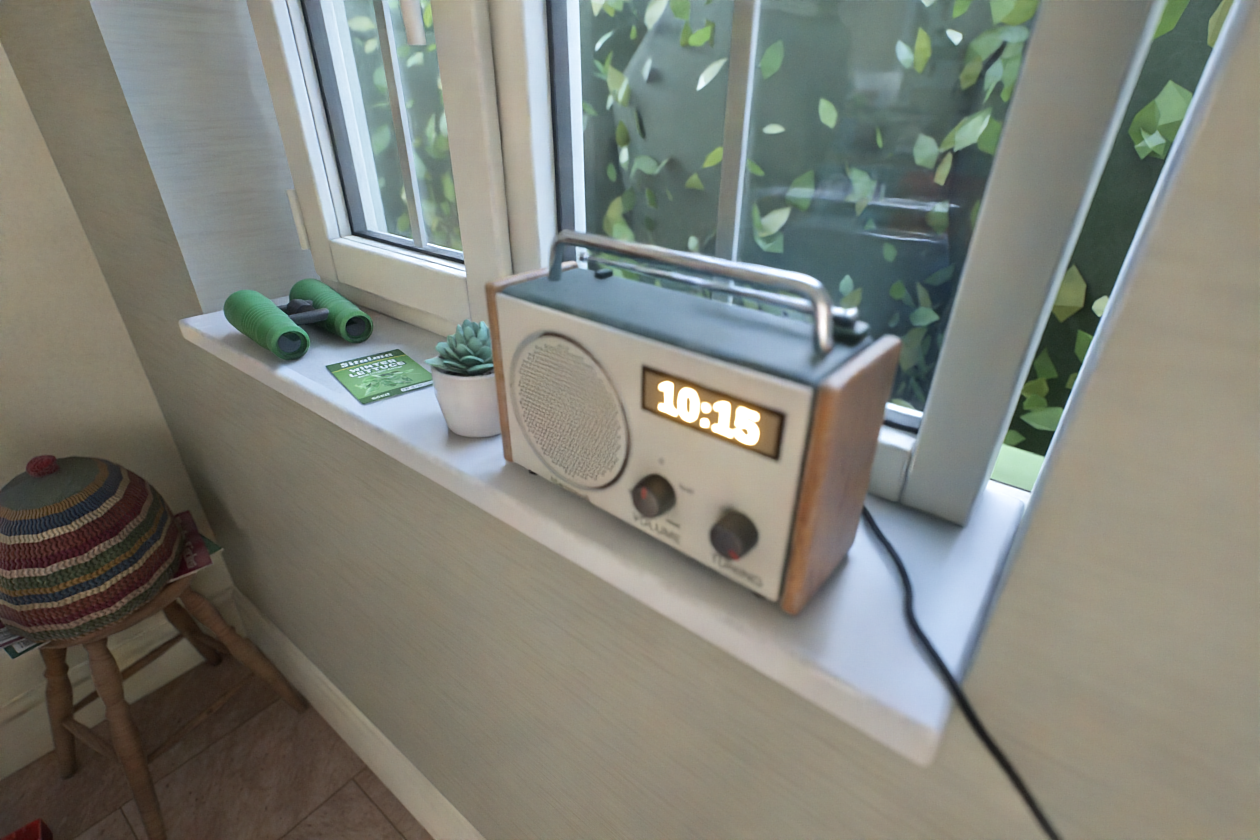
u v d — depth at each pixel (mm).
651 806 603
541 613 594
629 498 435
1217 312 213
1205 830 283
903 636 370
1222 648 251
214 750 1279
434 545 688
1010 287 382
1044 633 293
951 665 352
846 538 409
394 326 831
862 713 339
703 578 411
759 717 448
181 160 797
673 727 525
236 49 808
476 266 665
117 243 990
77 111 861
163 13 743
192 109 790
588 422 433
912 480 471
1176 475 238
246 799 1193
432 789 1061
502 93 578
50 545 906
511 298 439
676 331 371
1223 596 244
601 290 444
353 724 1193
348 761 1258
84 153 914
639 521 437
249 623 1460
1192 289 215
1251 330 210
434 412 615
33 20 825
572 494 494
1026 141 351
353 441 717
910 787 383
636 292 441
